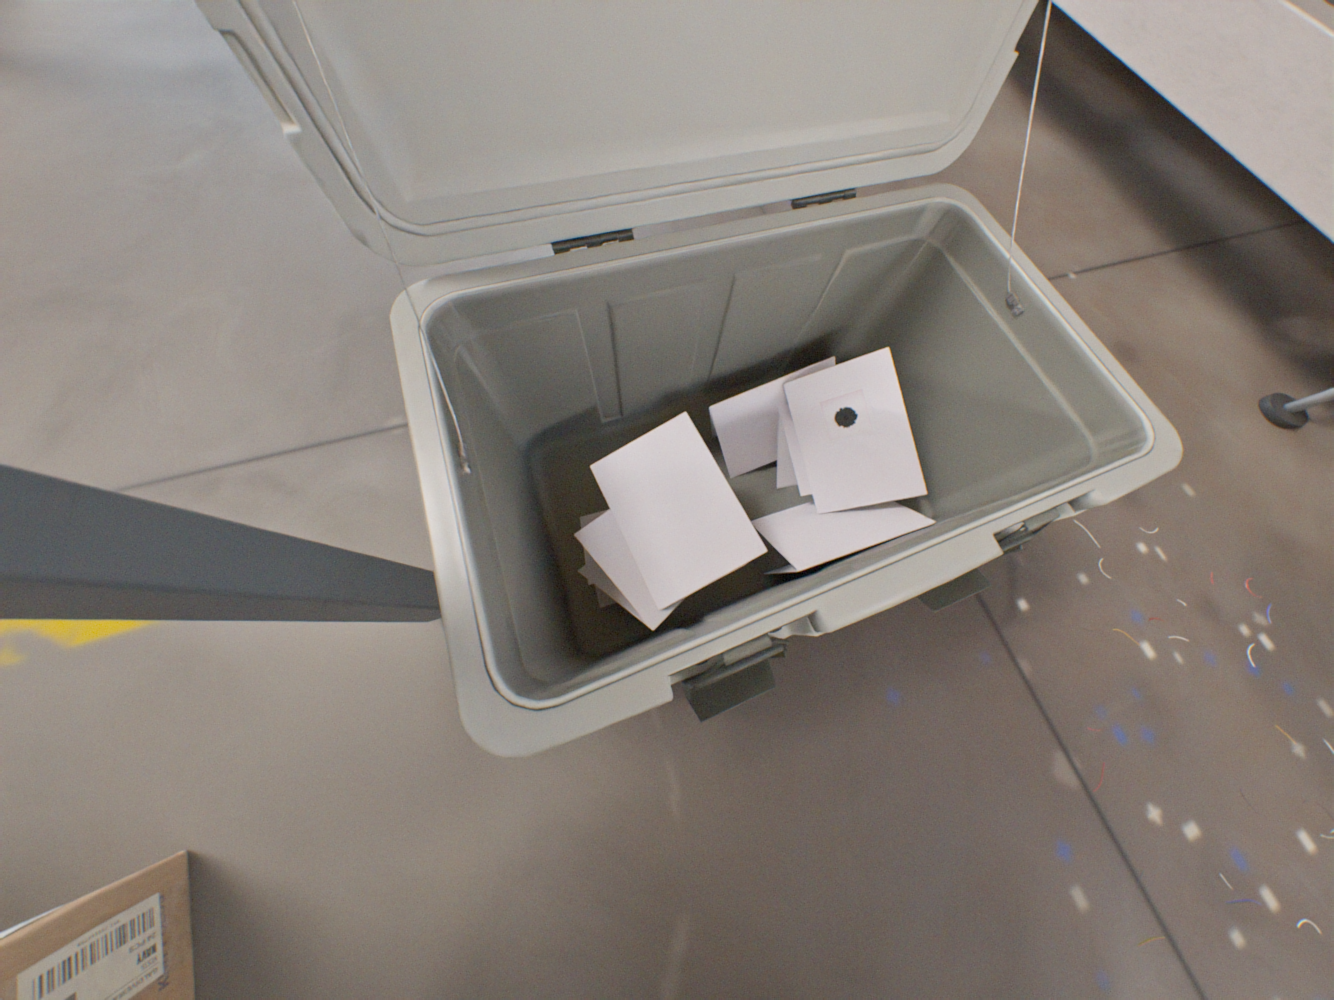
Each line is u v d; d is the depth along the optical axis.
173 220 0.592
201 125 0.667
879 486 0.394
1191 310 0.730
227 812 0.362
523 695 0.195
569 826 0.381
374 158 0.216
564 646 0.335
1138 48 0.666
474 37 0.198
